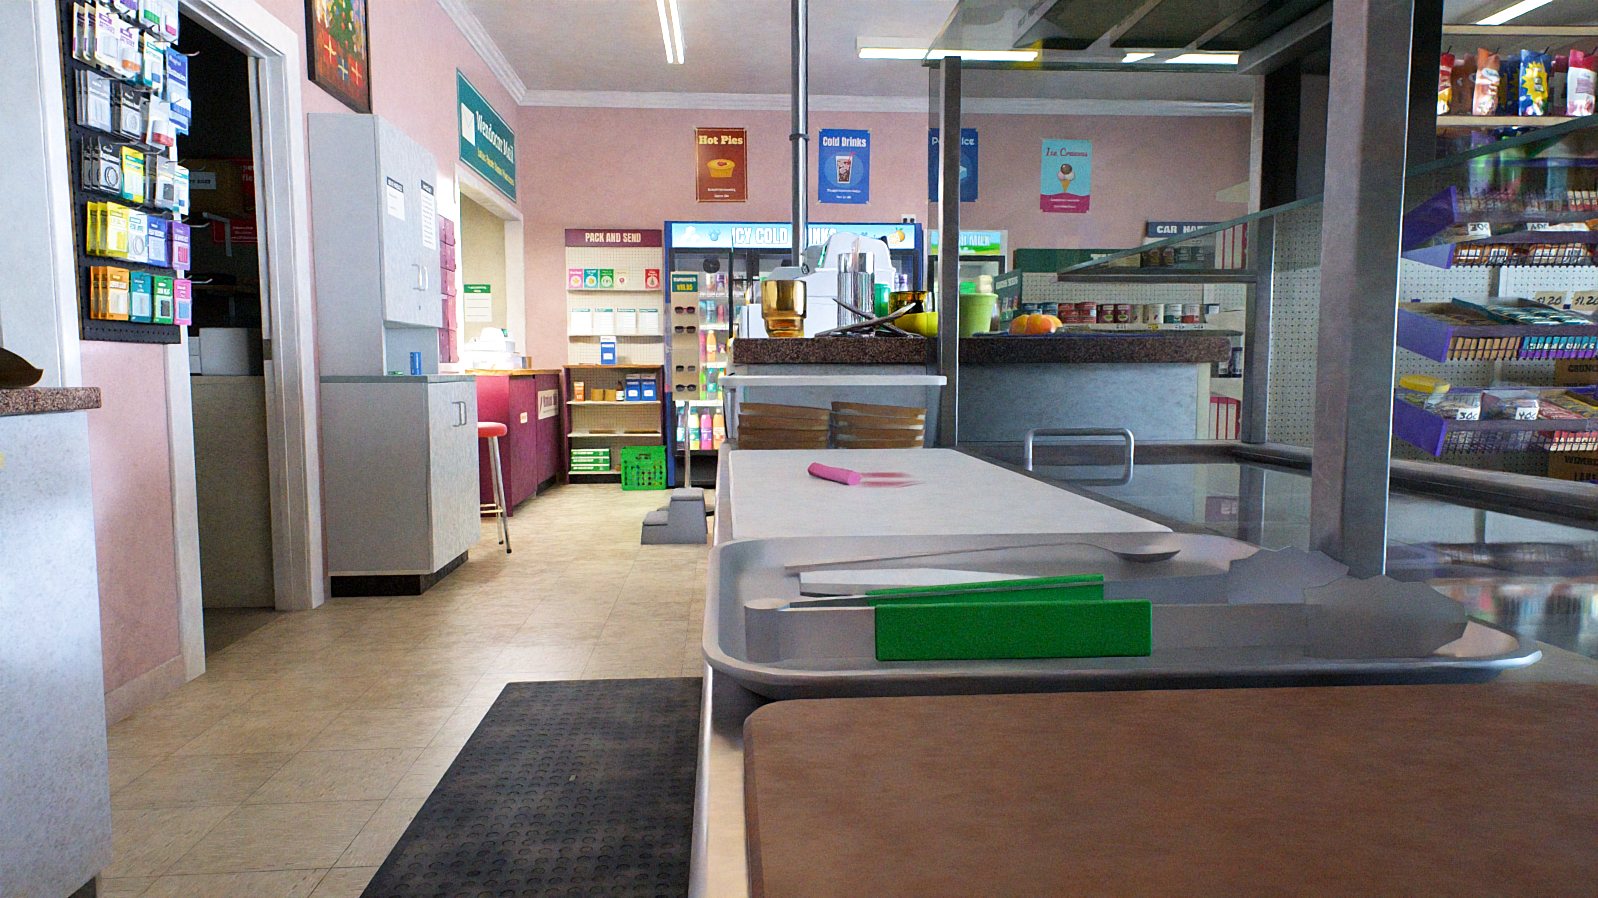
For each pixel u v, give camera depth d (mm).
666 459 7811
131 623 2766
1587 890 172
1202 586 370
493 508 6314
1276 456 1211
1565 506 793
